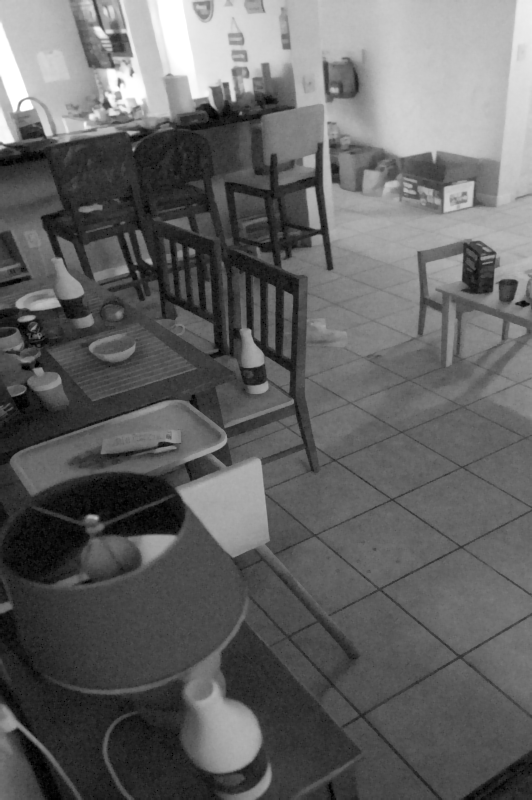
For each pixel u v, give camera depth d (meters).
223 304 2.449
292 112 3.378
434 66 4.791
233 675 0.973
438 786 1.481
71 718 0.937
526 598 1.895
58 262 2.031
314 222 4.489
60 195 3.037
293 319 2.013
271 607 1.950
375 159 5.583
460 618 1.857
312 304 3.762
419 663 1.748
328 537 2.175
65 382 1.874
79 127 6.230
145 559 1.322
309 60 3.838
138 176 3.219
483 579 1.968
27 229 3.949
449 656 1.758
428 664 1.743
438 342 3.244
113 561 0.699
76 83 6.012
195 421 1.668
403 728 1.602
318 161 3.658
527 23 4.195
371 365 3.111
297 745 0.875
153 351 1.984
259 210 4.663
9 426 1.701
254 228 4.724
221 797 0.812
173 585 0.656
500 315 2.602
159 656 0.676
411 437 2.604
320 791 0.916
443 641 1.800
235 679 0.967
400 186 5.211
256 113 3.878
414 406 2.784
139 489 0.784
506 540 2.092
